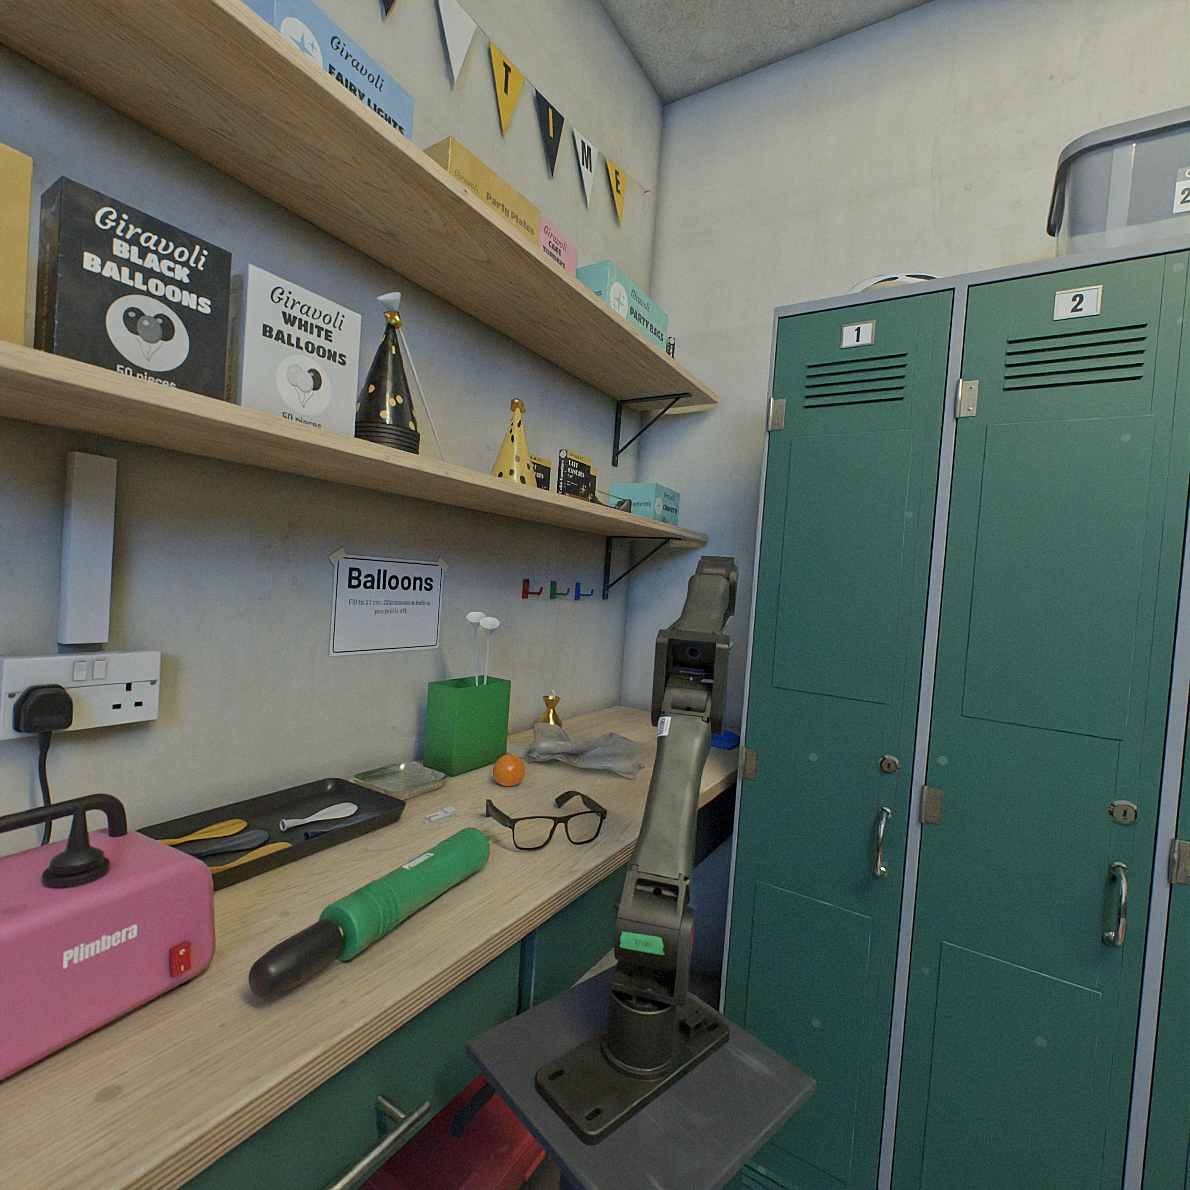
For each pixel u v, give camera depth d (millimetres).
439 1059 597
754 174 1659
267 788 928
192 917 510
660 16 1525
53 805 494
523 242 942
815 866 1067
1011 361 926
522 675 1437
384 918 587
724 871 1670
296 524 935
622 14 1527
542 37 1330
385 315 890
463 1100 1002
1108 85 1262
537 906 690
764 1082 538
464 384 1210
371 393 866
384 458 755
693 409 1743
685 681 750
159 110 704
